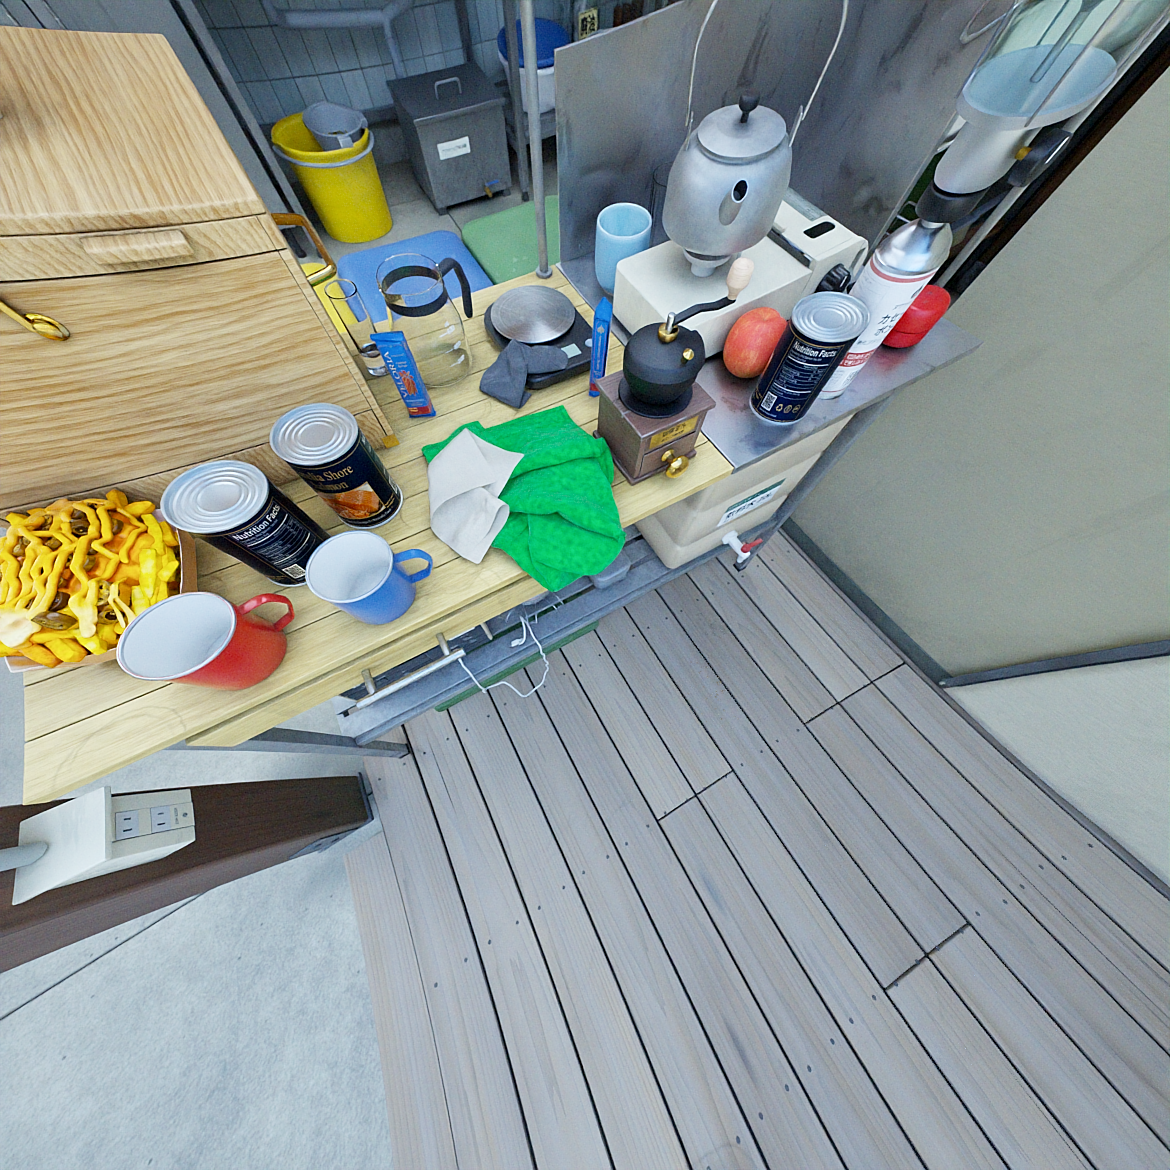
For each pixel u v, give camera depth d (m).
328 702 1.173
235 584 0.496
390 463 0.572
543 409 0.615
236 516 0.395
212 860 0.625
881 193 0.685
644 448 0.504
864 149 0.687
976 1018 0.929
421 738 1.122
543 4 2.246
